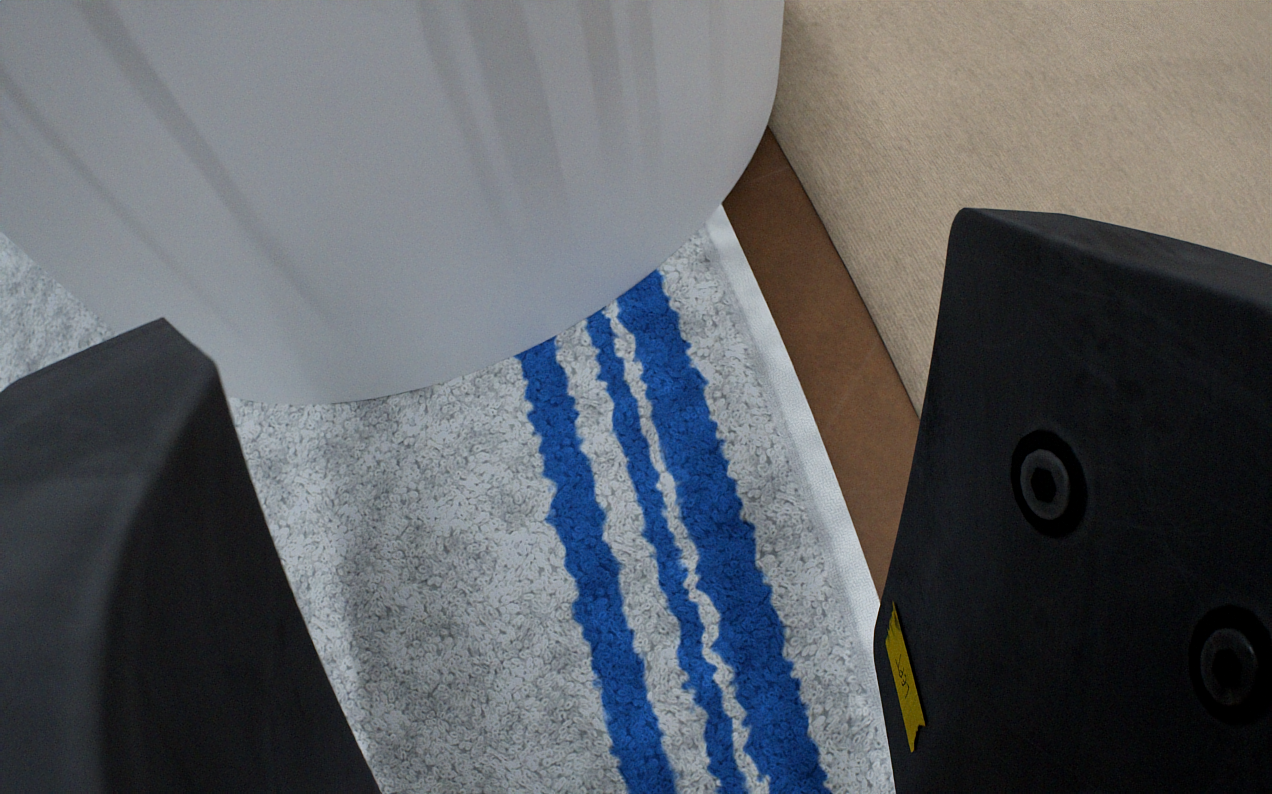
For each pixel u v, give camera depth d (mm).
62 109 103
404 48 118
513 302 192
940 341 78
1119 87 238
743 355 206
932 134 235
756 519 187
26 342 244
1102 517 51
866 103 243
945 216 221
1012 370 61
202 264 148
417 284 171
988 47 251
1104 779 52
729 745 166
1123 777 50
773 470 192
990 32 254
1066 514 54
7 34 86
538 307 199
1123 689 50
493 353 207
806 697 168
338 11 106
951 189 225
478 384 211
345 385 203
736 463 194
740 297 213
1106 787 52
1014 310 60
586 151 162
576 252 188
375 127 129
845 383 204
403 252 161
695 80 171
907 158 232
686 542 187
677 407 202
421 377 206
